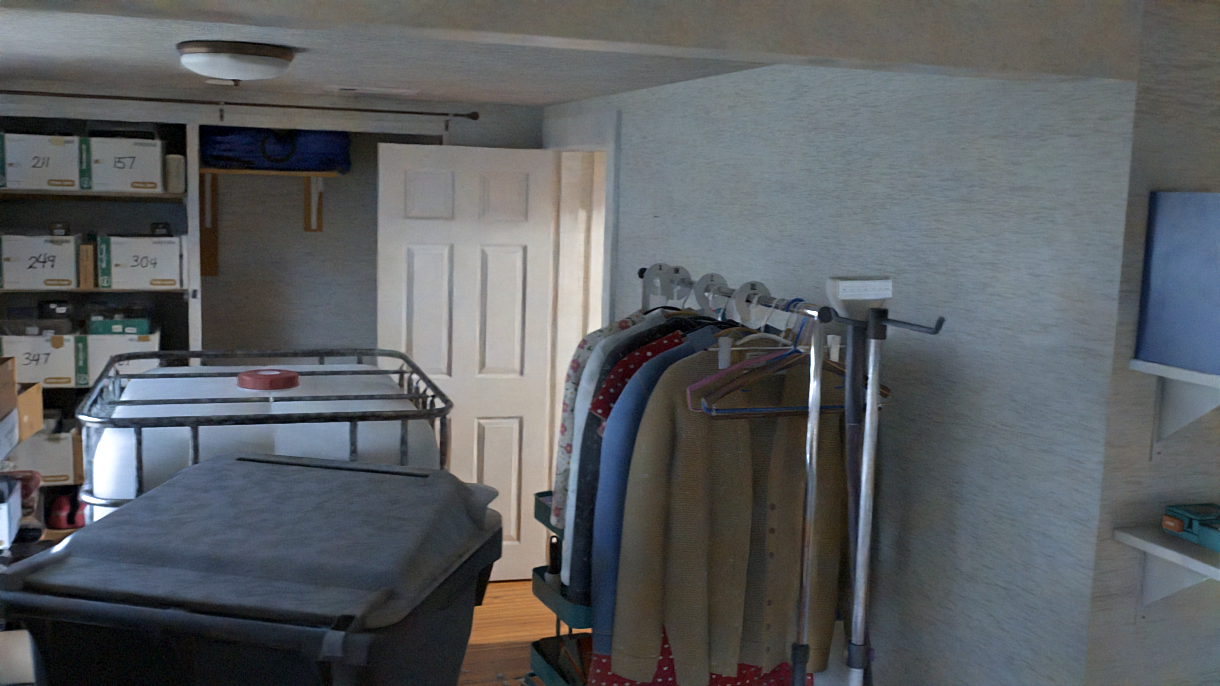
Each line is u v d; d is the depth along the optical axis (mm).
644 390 2563
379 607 2126
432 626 2420
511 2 1627
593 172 5472
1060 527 2187
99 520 2442
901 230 2666
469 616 2683
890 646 2730
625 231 4372
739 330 2642
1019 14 1900
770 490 2559
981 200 2394
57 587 2199
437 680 2492
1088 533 2118
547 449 5422
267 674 2137
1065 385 2170
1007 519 2330
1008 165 2314
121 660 2203
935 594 2561
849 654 2184
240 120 4961
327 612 2094
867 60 1822
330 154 5261
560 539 4177
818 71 3011
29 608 2105
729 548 2552
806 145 3074
